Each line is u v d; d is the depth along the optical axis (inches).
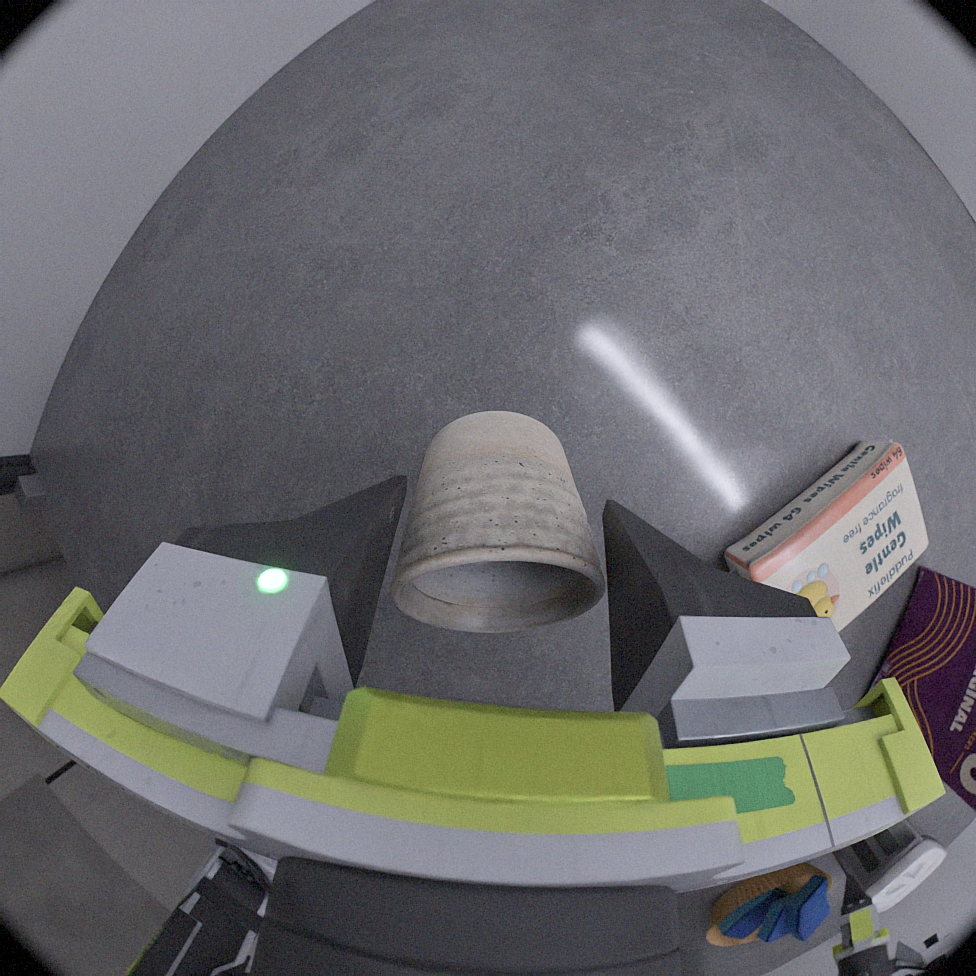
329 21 10.56
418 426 12.92
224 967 5.15
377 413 12.99
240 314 13.05
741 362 11.68
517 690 13.68
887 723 2.22
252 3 7.50
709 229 11.20
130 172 10.46
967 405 10.48
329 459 13.33
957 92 4.86
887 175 9.62
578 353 12.19
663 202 11.24
